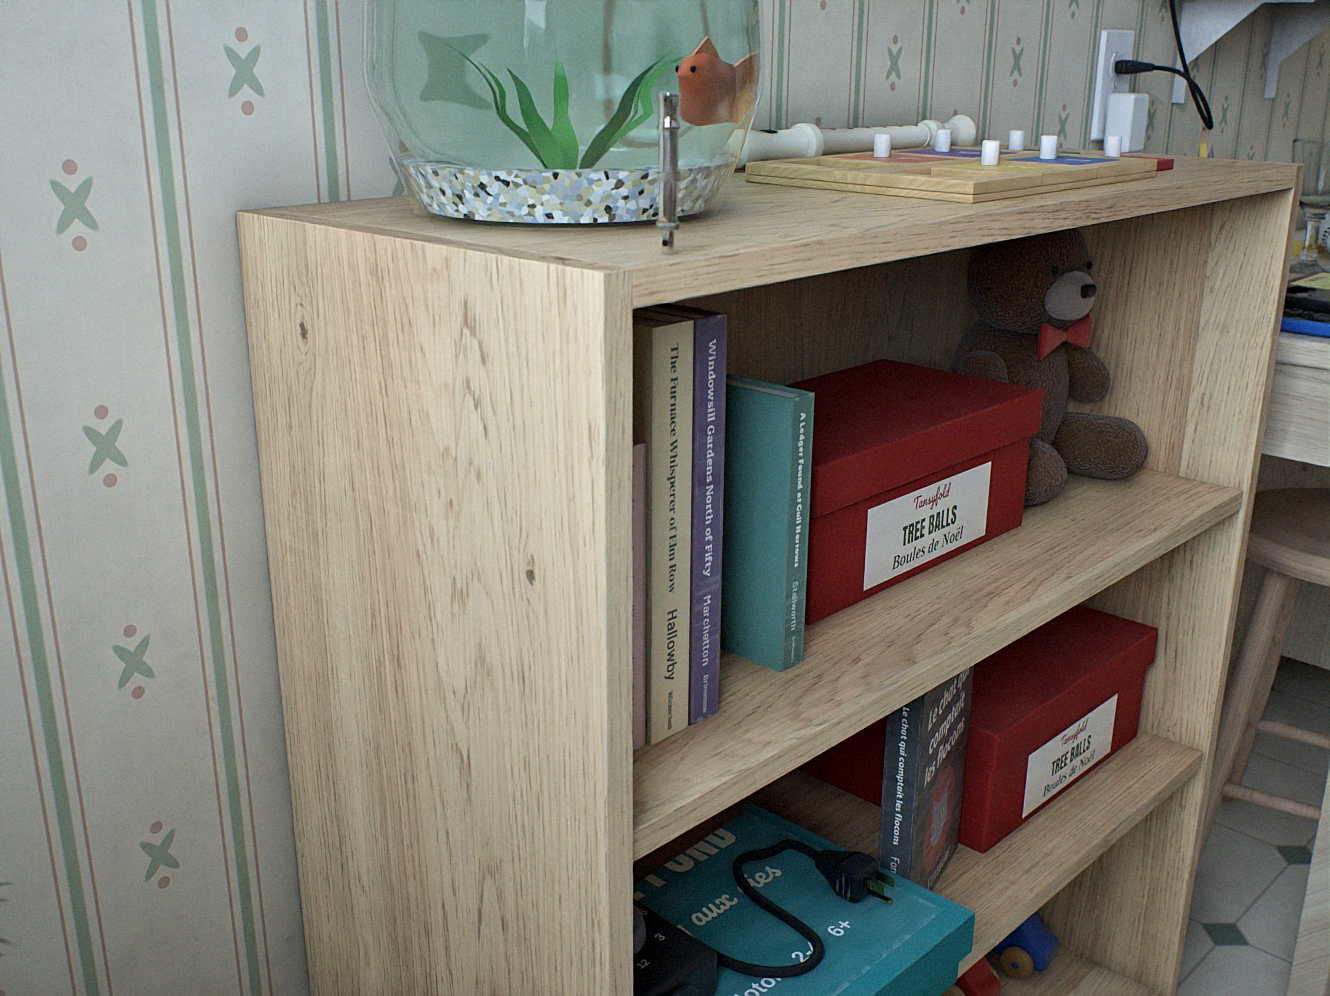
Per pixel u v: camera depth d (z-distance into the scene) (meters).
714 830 1.029
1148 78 1.516
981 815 1.097
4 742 0.732
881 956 0.890
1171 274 1.187
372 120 0.810
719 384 0.721
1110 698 1.224
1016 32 1.298
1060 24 1.353
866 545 0.931
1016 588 0.968
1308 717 2.092
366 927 0.846
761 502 0.816
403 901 0.804
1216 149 1.692
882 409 0.997
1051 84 1.367
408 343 0.669
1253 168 1.059
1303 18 1.708
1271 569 1.565
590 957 0.680
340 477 0.744
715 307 1.059
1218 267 1.156
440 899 0.773
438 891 0.772
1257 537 1.535
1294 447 1.247
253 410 0.797
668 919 0.927
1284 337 1.225
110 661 0.767
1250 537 1.545
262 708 0.849
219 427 0.783
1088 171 0.903
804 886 0.964
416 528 0.702
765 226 0.703
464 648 0.696
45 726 0.747
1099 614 1.288
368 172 0.816
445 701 0.721
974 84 1.266
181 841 0.828
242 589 0.819
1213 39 1.523
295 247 0.722
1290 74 1.810
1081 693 1.161
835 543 0.904
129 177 0.712
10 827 0.746
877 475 0.913
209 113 0.735
